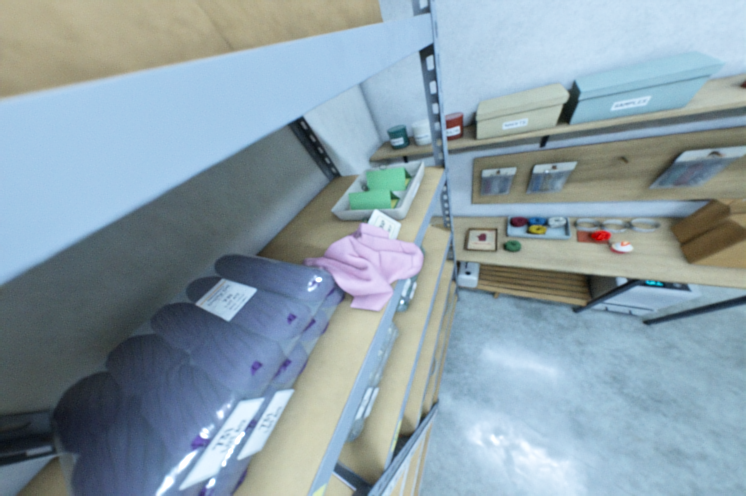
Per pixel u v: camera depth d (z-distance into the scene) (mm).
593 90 577
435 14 351
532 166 997
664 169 845
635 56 615
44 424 316
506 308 1661
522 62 696
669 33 562
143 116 79
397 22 244
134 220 375
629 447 1026
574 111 635
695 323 1270
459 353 1537
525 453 1111
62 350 325
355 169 960
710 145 736
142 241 387
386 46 229
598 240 1042
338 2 252
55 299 314
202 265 476
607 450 1039
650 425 1053
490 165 1057
